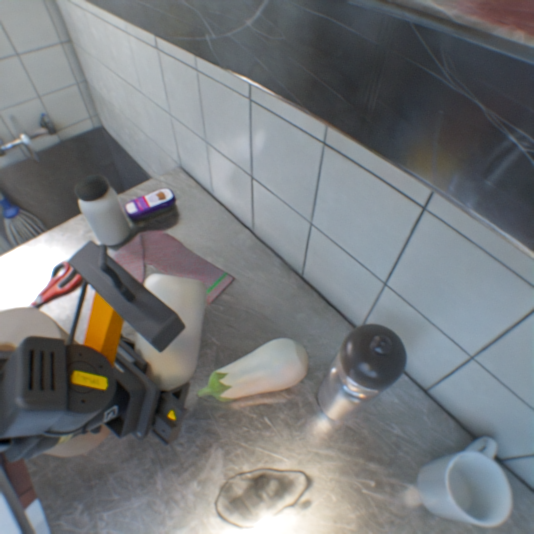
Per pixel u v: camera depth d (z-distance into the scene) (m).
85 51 1.038
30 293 0.627
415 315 0.462
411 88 0.057
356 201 0.439
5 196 1.281
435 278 0.397
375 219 0.428
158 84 0.720
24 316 0.380
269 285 0.654
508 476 0.448
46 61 1.095
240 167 0.634
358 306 0.568
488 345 0.384
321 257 0.579
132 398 0.296
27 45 1.029
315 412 0.510
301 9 0.065
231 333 0.591
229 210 0.785
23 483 1.142
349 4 0.056
